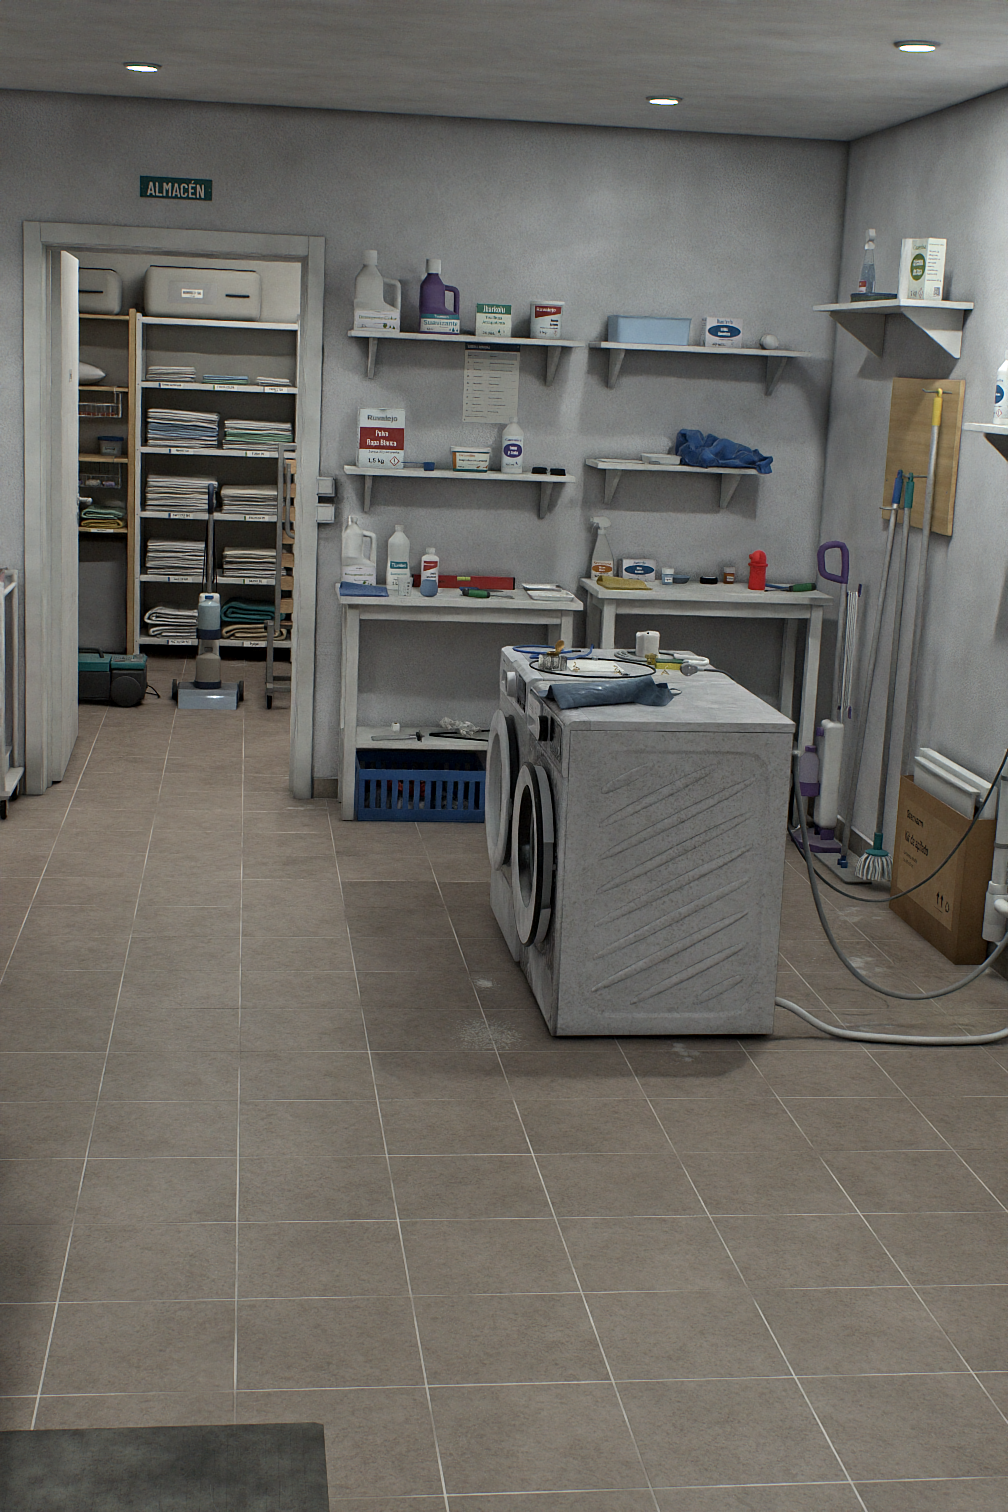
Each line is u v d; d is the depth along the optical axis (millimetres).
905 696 6617
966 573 6079
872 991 5527
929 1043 5093
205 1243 3787
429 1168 4185
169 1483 2975
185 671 10433
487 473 7255
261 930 5844
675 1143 4380
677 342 7194
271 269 10842
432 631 7528
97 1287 3591
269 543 11149
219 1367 3329
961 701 6101
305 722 7524
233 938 5752
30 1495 2927
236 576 10748
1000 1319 3625
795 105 6431
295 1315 3520
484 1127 4421
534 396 7393
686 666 5578
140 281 10766
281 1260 3731
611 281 7341
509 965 5614
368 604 7075
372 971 5505
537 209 7253
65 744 7854
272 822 7186
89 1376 3281
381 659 7525
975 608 5999
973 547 6024
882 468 6899
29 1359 3327
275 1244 3796
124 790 7595
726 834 4956
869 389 7059
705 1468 3090
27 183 7008
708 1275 3748
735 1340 3502
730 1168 4256
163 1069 4687
